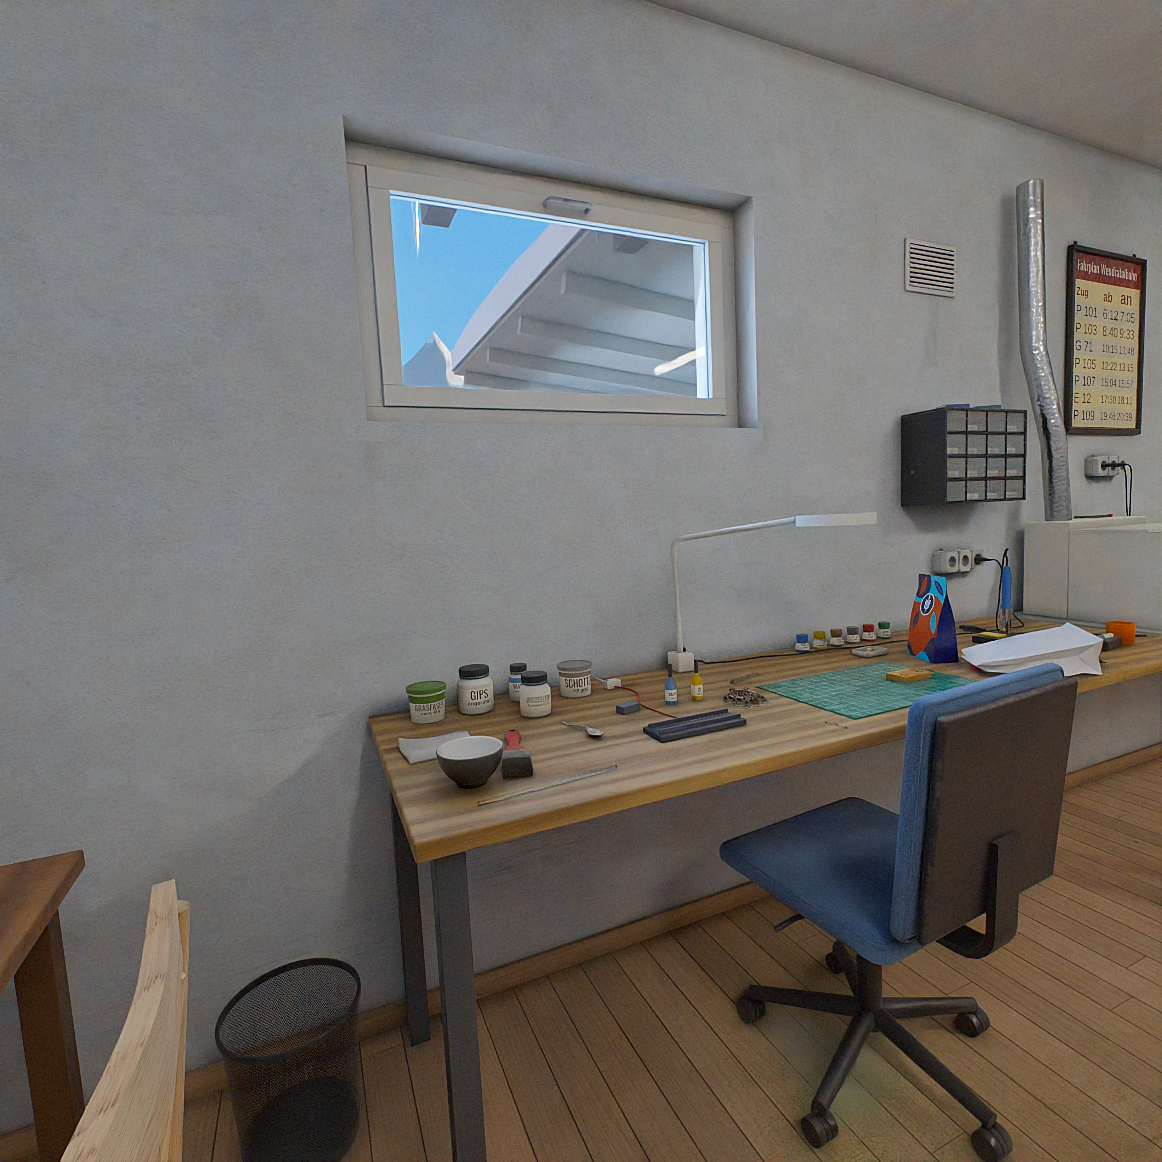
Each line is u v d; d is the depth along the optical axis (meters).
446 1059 0.953
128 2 1.200
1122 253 2.534
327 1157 1.218
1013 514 2.367
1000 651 1.590
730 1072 1.365
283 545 1.370
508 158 1.553
